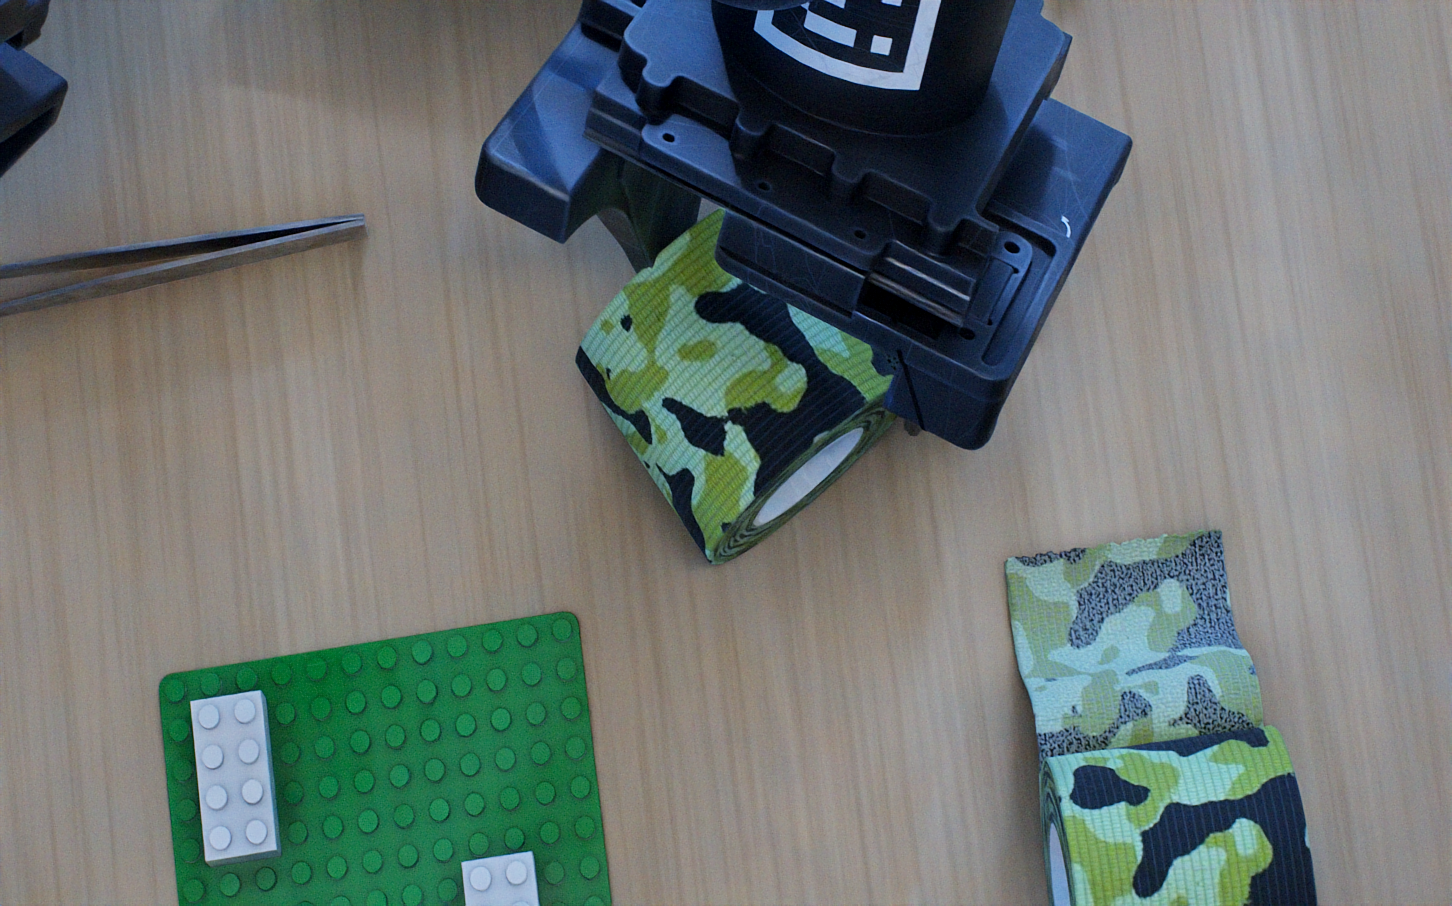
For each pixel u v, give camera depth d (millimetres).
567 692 828
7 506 838
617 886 821
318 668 828
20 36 736
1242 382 844
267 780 815
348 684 829
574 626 831
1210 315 847
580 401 843
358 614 833
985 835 823
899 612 833
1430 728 828
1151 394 843
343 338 846
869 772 826
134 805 824
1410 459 840
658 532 837
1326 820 824
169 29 861
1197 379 844
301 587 834
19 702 829
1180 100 857
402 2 862
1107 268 849
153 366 845
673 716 828
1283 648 831
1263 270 849
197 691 828
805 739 827
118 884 821
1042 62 736
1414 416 842
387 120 857
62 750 827
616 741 827
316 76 859
